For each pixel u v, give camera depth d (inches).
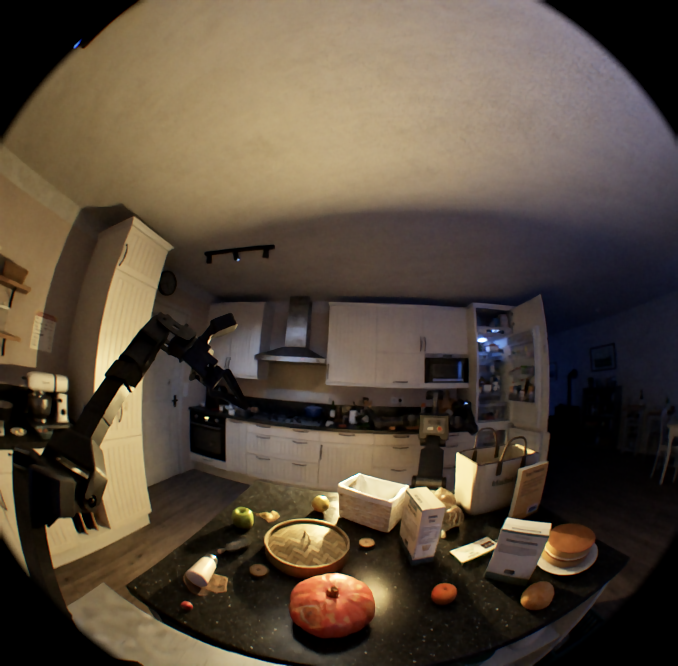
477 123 24.62
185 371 101.06
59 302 34.03
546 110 15.24
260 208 54.30
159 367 83.27
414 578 14.51
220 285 108.73
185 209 50.56
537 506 20.61
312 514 28.63
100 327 37.91
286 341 118.60
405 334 109.20
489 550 15.82
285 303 133.16
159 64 10.26
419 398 116.87
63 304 35.68
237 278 100.53
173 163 33.87
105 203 37.81
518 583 8.92
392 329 110.19
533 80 11.12
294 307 121.88
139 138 23.77
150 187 38.81
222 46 11.81
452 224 55.76
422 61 15.81
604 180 20.51
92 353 36.85
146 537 36.32
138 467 45.31
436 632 6.68
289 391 123.25
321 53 16.13
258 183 45.08
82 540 15.79
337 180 44.91
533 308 80.41
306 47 14.89
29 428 15.99
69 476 3.24
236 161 37.57
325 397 121.10
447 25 8.11
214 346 116.55
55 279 31.34
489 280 85.83
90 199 33.42
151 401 76.75
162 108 19.51
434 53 13.82
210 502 70.71
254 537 20.89
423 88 20.79
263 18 8.53
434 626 7.44
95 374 35.87
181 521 52.07
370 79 20.67
